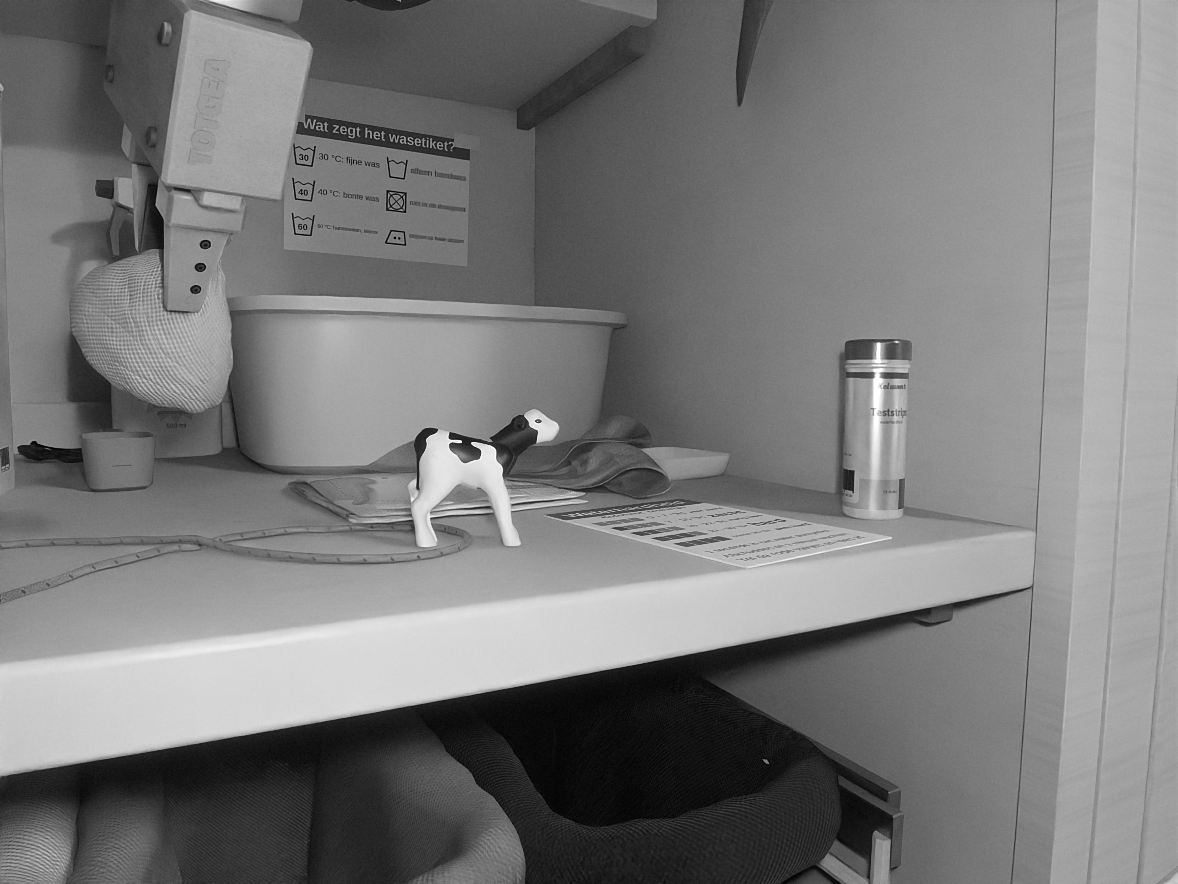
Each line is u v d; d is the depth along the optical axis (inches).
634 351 31.37
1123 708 17.11
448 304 24.54
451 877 14.71
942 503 19.05
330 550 14.04
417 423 25.12
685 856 16.27
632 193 31.12
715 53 26.21
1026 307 16.98
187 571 12.42
